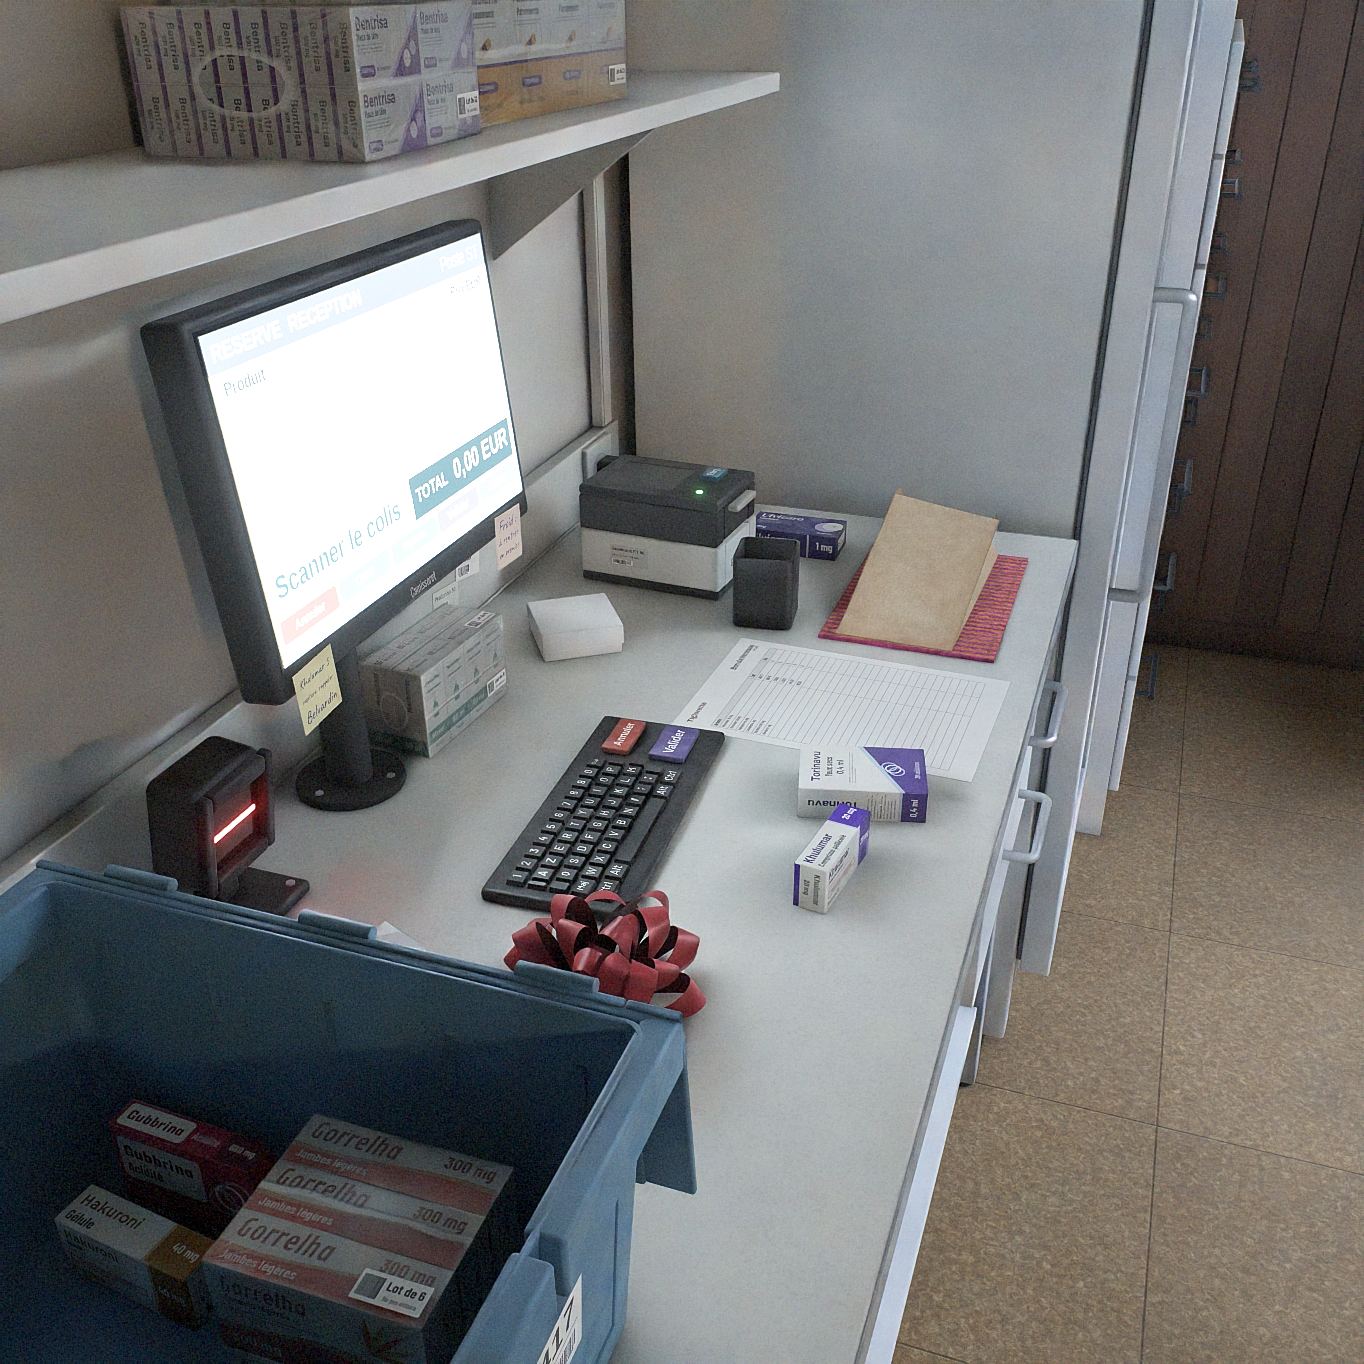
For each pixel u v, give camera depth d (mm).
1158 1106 2122
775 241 1757
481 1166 688
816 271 1756
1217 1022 2288
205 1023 780
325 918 734
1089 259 1637
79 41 936
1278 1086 2157
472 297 1169
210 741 1046
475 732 1334
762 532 1717
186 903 758
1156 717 3205
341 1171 686
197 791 992
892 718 1348
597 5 1215
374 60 888
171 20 892
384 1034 732
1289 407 3180
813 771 1204
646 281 1841
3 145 890
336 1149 699
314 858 1149
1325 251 3010
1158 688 3331
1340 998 2337
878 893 1097
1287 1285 1835
